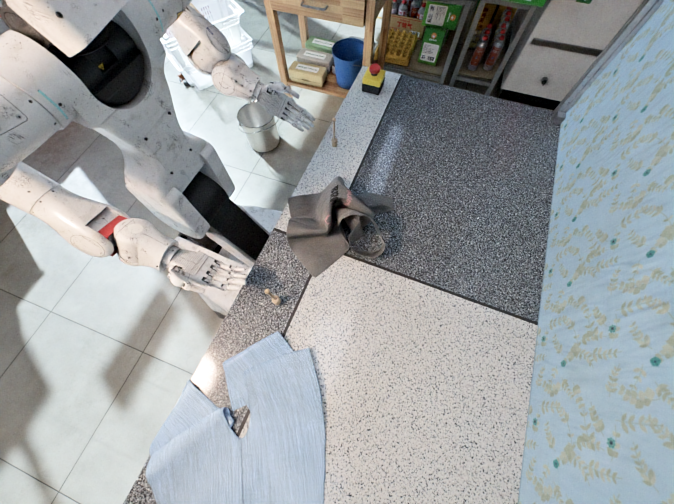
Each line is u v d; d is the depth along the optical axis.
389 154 0.931
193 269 0.645
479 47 1.827
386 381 0.659
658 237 0.470
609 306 0.517
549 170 0.894
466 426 0.620
